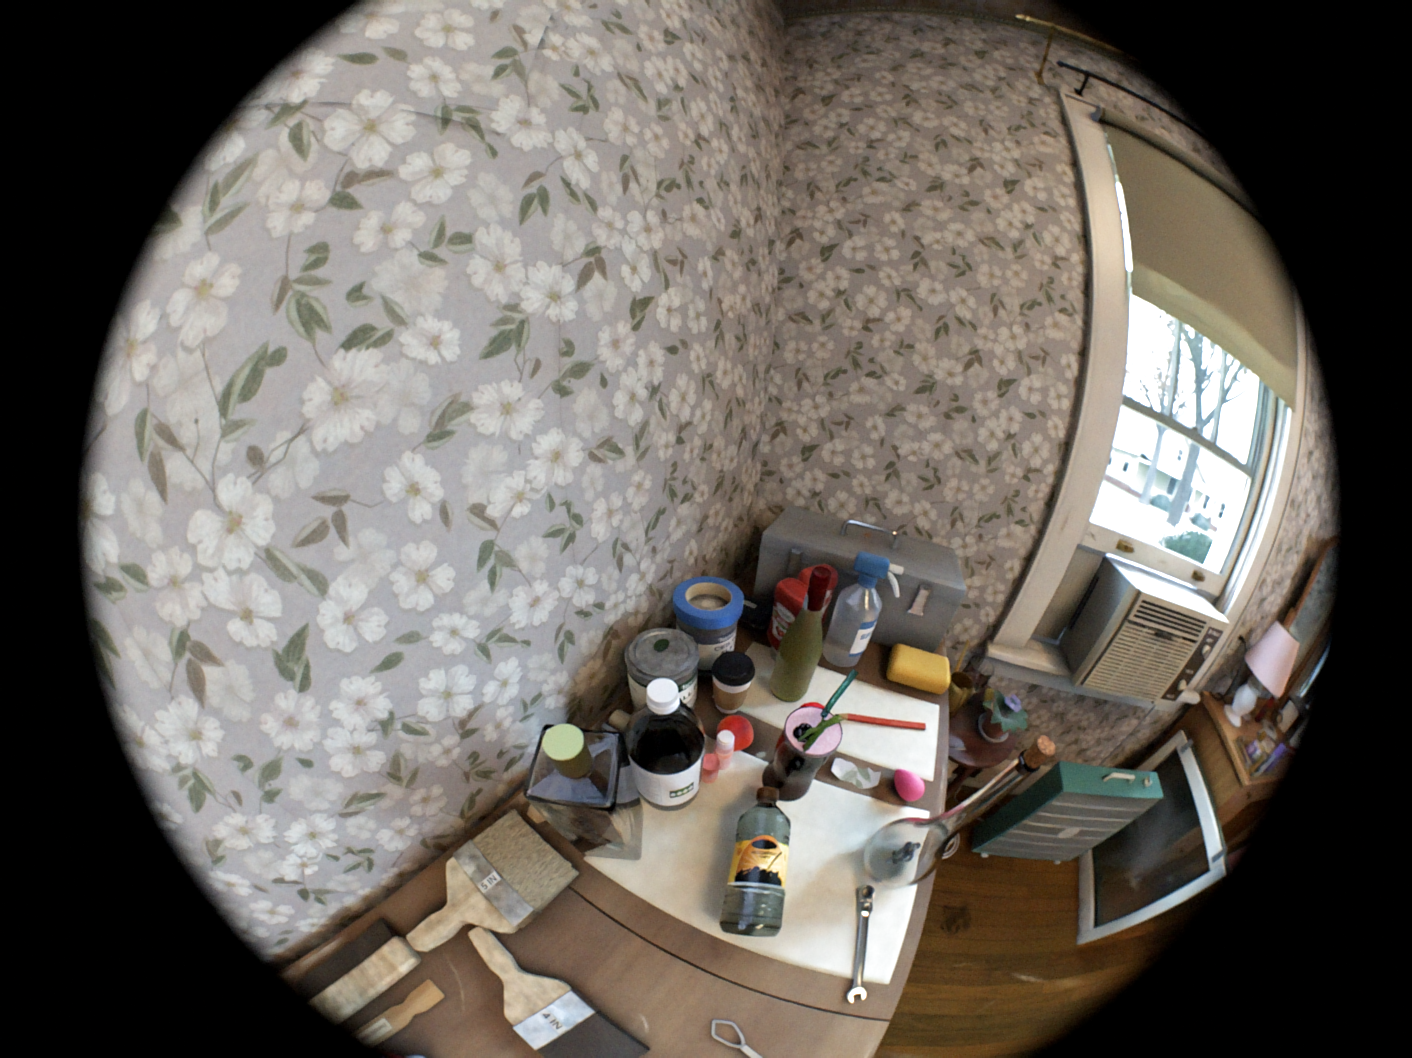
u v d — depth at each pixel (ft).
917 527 2.623
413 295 0.558
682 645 1.626
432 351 0.669
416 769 0.770
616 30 0.414
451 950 0.349
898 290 2.045
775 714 1.684
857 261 2.099
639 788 1.091
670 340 1.552
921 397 2.272
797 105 1.586
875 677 1.912
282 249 0.201
